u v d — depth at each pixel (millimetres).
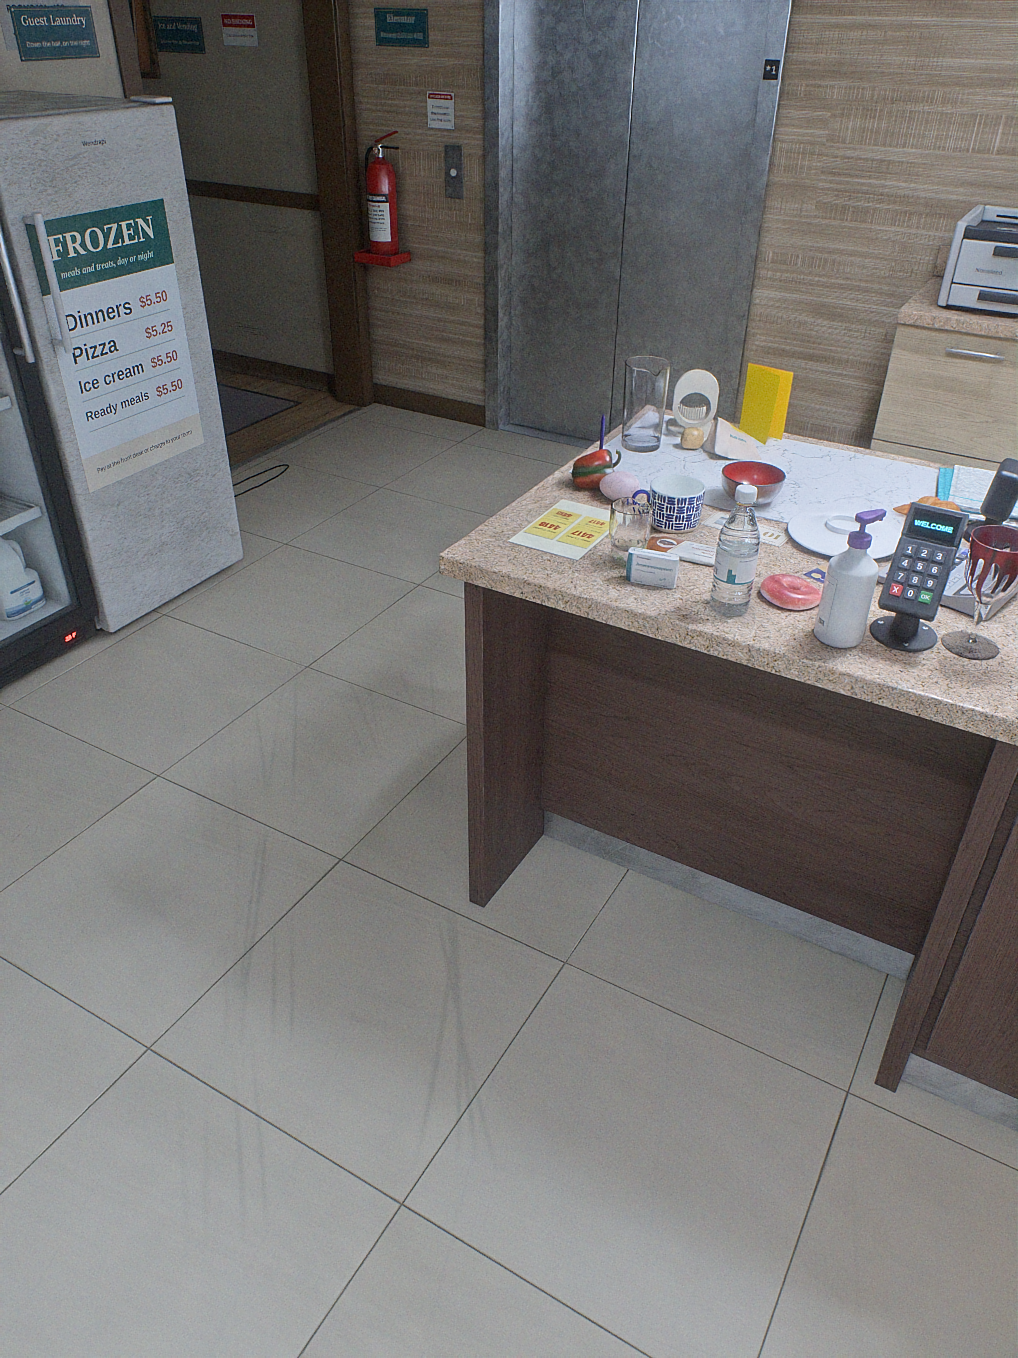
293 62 4375
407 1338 1550
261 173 4737
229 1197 1729
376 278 4697
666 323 4186
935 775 1827
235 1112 1860
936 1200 1738
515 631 1990
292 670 3063
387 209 4364
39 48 3084
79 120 2556
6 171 2432
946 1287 1621
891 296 3627
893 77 3306
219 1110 1863
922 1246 1674
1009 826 1534
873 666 1481
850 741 1883
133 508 3074
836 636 1508
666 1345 1546
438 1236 1678
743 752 2021
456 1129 1836
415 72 4119
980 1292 1615
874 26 3265
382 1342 1545
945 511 1473
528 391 4677
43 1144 1803
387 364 4905
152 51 4686
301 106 4459
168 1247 1659
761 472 1963
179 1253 1651
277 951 2171
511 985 2104
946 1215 1717
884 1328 1570
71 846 2428
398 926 2233
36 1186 1741
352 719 2862
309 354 5122
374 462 4415
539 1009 2054
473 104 4062
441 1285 1614
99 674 3036
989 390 3137
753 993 2093
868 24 3271
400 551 3719
